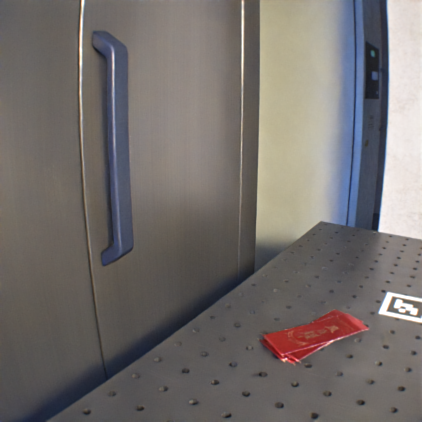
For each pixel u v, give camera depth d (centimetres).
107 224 71.7
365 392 53.9
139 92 72.4
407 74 111.2
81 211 66.1
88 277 69.6
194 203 93.1
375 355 62.4
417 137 114.9
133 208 76.7
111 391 54.9
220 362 62.3
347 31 176.4
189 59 82.5
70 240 65.0
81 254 67.5
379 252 104.3
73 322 67.9
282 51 196.3
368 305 78.3
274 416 50.5
